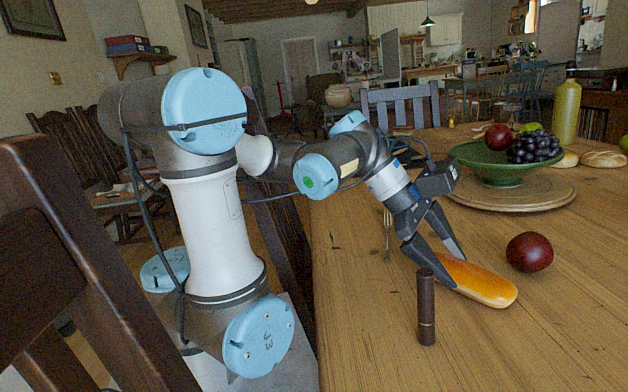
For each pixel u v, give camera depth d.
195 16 4.524
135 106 0.303
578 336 0.430
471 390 0.379
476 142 0.988
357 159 0.482
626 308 0.464
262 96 9.035
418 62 9.877
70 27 2.598
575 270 0.555
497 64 5.161
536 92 5.009
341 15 9.422
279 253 0.762
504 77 4.863
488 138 0.849
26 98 2.089
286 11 8.001
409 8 9.116
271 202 0.845
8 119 1.941
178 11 3.900
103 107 0.349
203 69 0.287
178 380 0.265
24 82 2.091
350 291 0.577
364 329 0.489
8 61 1.995
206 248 0.332
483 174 0.840
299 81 9.921
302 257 1.056
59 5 2.507
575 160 0.999
